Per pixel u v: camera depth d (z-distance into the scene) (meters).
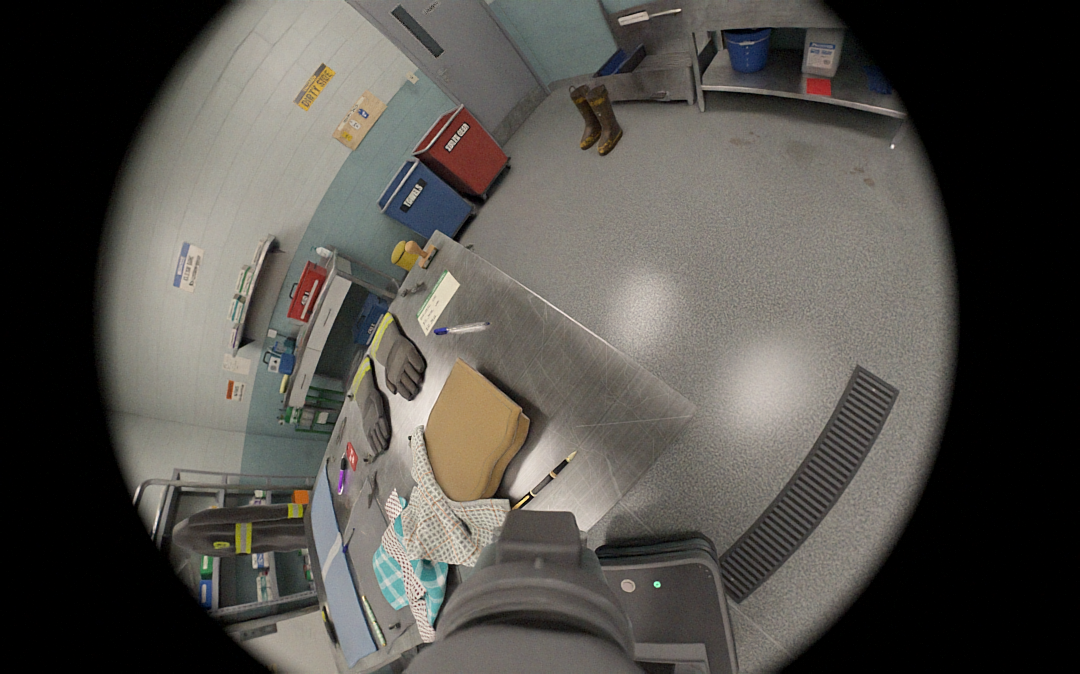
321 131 1.422
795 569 0.414
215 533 0.509
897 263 0.456
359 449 0.554
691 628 0.387
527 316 0.363
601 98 1.257
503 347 0.371
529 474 0.280
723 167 1.040
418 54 1.506
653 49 1.322
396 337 0.549
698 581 0.447
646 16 1.094
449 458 0.318
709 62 1.081
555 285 1.465
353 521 0.484
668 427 0.214
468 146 1.809
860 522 0.345
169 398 1.232
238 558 0.992
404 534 0.292
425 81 1.683
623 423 0.242
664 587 0.489
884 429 0.393
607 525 0.872
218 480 1.333
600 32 1.438
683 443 0.836
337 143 1.553
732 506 0.640
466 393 0.335
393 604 0.296
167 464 1.015
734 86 0.898
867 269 0.539
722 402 0.799
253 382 1.864
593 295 1.300
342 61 1.214
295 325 1.987
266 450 2.002
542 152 2.025
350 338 2.476
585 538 0.123
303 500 1.691
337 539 0.511
